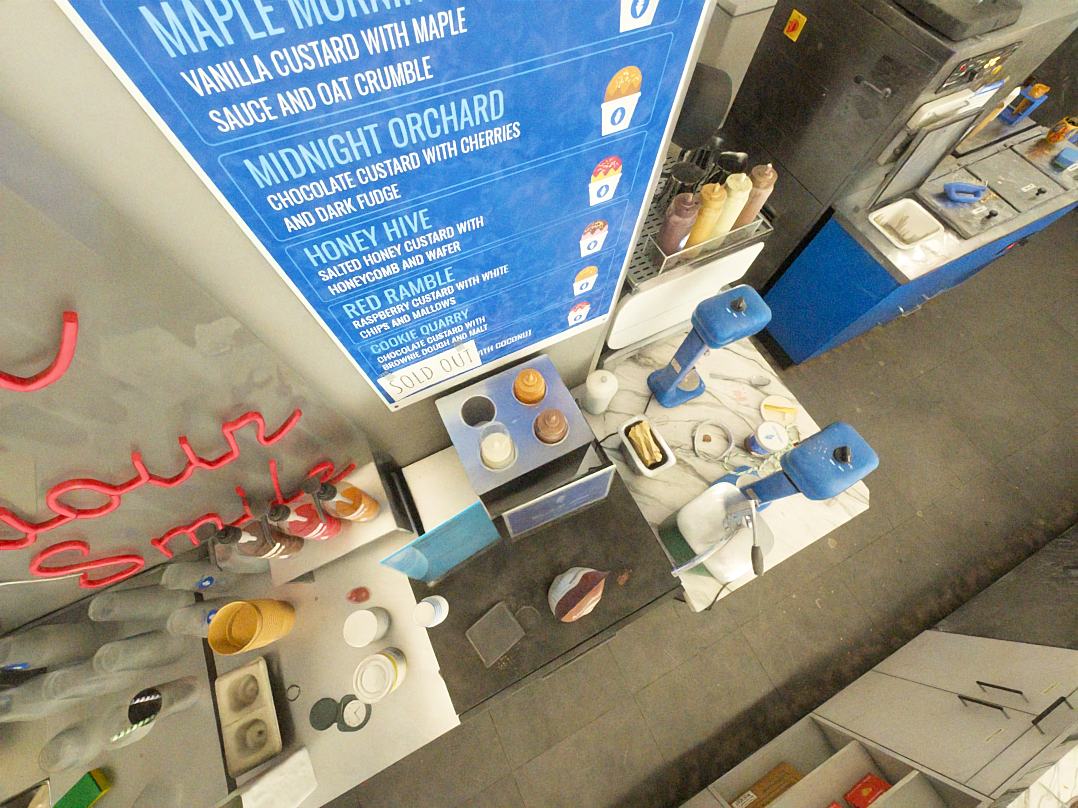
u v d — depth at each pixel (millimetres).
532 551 1033
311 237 495
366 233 525
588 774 1713
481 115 464
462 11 375
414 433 1125
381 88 397
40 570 789
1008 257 2880
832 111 1660
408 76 399
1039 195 1800
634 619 983
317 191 452
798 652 1906
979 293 2749
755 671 1872
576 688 1829
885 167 1751
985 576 2057
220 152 382
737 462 1306
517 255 691
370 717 1046
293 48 344
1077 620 1453
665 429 1343
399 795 1672
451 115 449
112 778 987
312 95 377
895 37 1398
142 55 309
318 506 772
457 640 954
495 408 966
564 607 758
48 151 334
